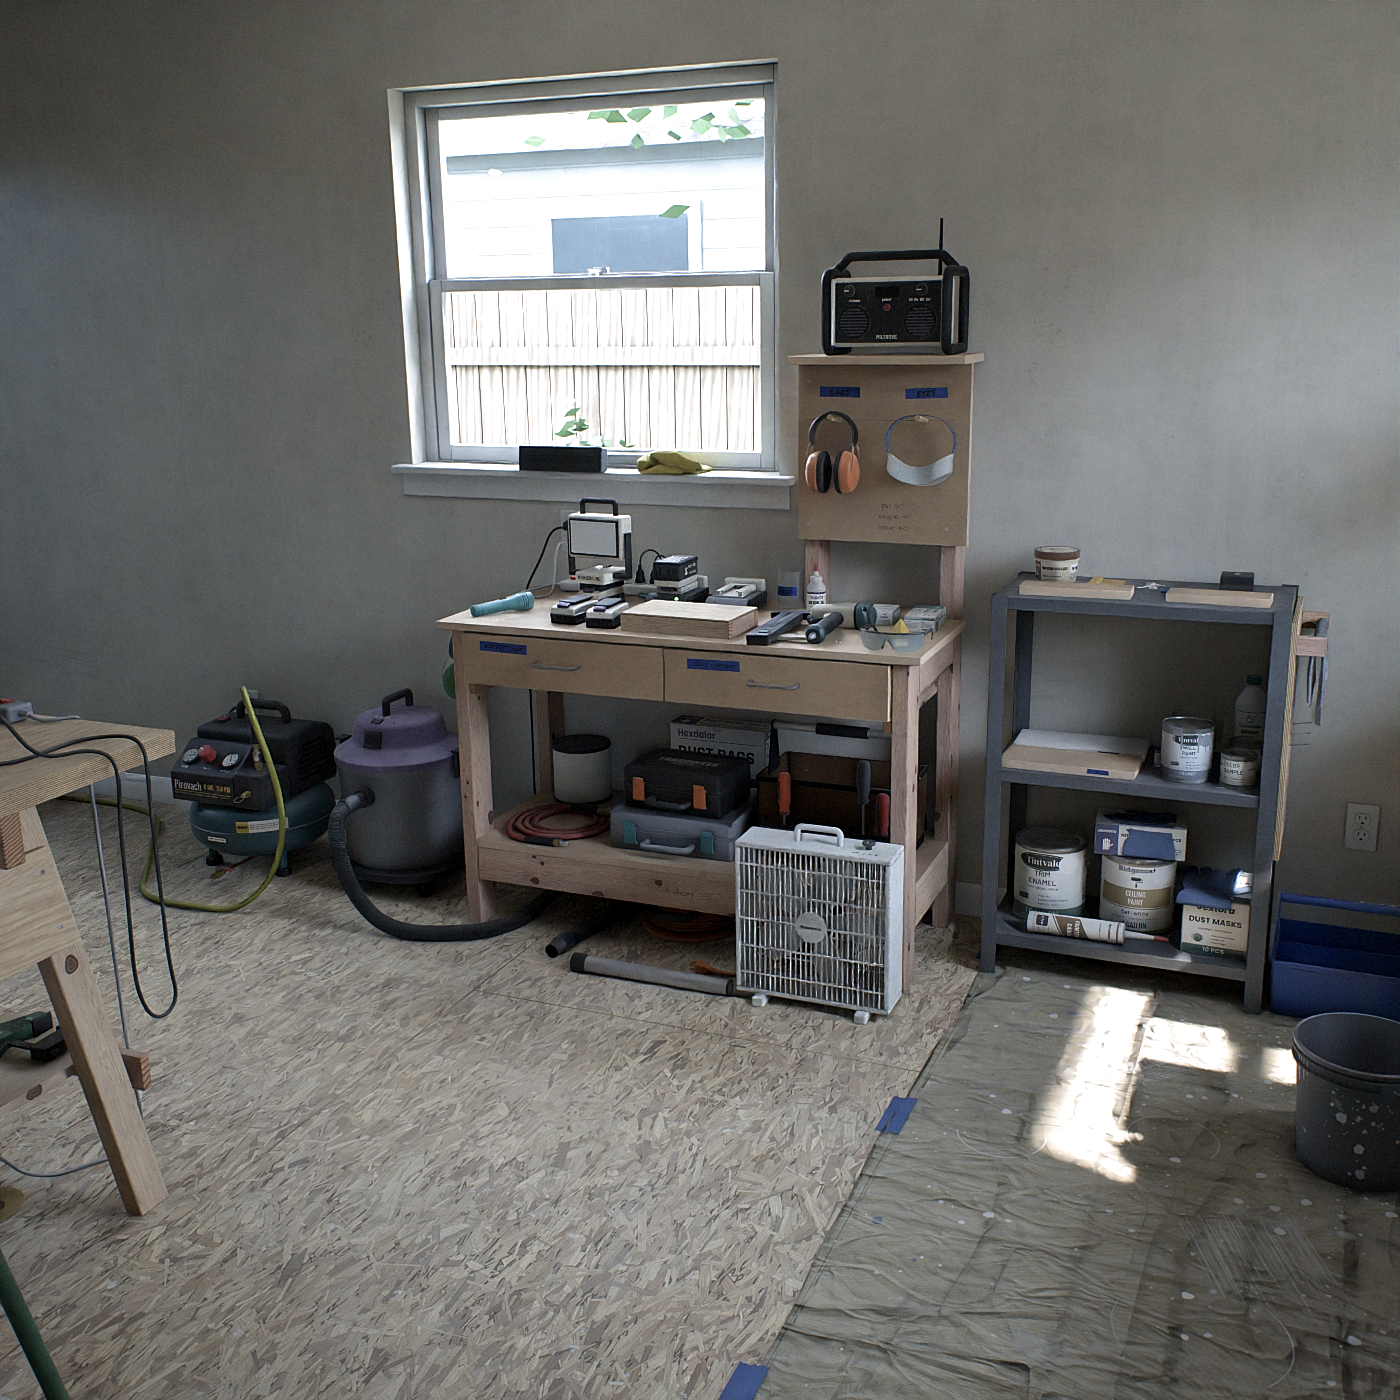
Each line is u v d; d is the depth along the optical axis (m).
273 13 4.079
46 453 4.759
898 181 3.540
